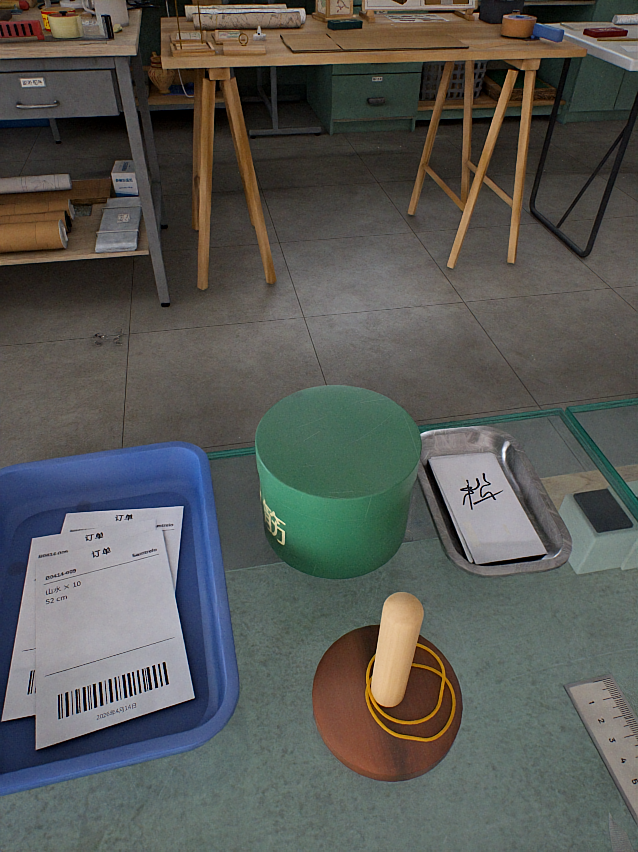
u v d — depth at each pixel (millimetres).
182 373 1878
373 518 352
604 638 423
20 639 347
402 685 299
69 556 388
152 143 2408
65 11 1621
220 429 1690
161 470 433
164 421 1711
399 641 267
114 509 423
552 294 2274
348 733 303
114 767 294
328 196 2947
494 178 3160
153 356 1942
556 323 2124
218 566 351
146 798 345
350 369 1906
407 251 2521
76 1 2008
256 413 1742
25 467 407
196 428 1691
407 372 1899
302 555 377
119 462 421
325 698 316
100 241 1988
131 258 2438
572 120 3925
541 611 438
